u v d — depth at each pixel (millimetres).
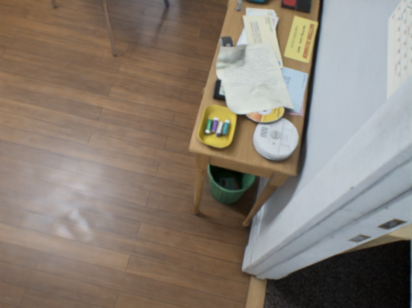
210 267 1691
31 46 2150
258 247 1406
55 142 1902
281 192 1322
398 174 520
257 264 1464
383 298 1687
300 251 1060
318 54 1248
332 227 803
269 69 1181
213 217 1792
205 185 1860
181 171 1883
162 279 1654
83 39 2199
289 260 1169
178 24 2302
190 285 1652
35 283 1610
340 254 1759
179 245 1723
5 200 1755
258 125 1058
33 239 1688
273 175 1156
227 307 1624
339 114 847
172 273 1668
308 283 1692
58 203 1767
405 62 556
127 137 1943
